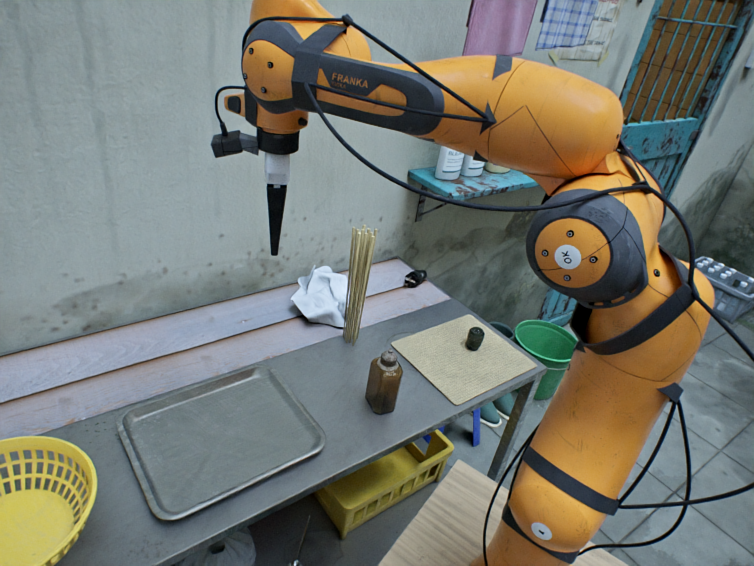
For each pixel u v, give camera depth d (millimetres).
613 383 549
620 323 528
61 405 982
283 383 1081
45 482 847
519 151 523
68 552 759
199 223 1219
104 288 1163
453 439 2040
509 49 1296
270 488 891
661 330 506
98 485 855
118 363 1095
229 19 1033
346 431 1019
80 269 1110
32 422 941
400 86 526
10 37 851
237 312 1297
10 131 915
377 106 546
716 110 2550
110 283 1165
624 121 3189
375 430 1031
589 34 1696
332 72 552
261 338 1224
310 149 1296
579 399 585
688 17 3192
